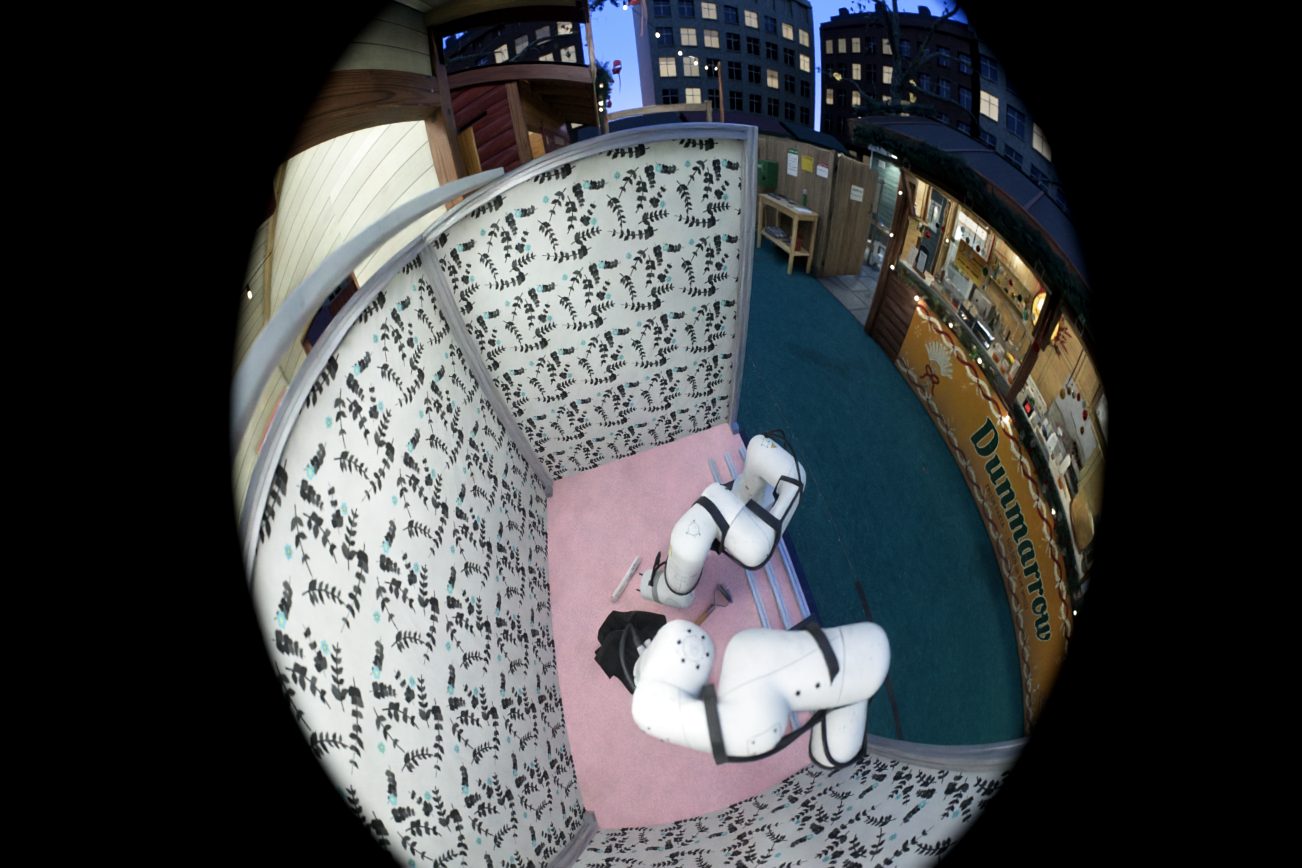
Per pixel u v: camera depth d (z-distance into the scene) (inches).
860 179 96.53
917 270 69.07
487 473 22.09
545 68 33.95
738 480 31.17
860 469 69.69
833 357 99.36
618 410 33.20
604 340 26.48
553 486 37.76
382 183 13.14
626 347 27.82
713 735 6.07
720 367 33.53
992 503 39.26
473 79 26.28
